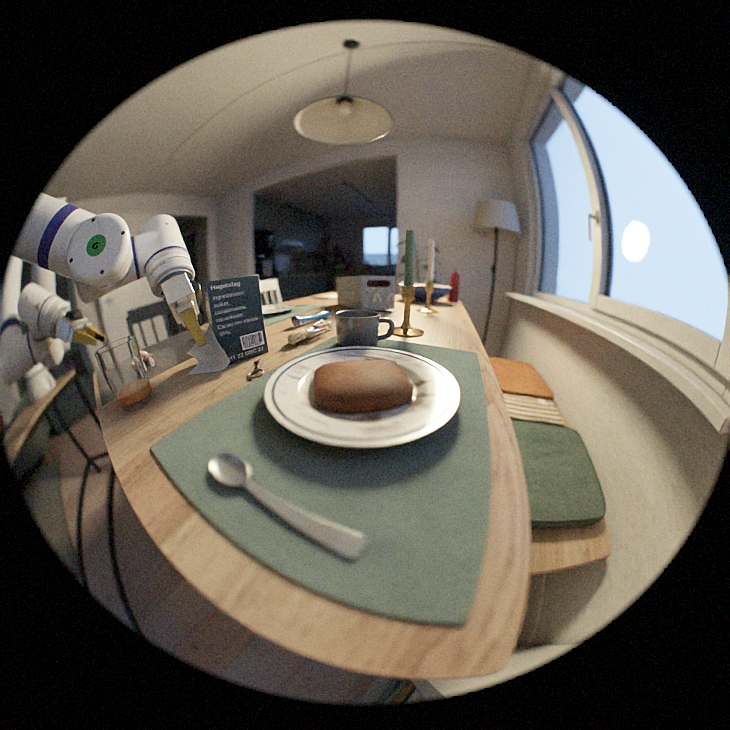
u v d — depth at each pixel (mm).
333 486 126
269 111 544
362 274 4400
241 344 318
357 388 203
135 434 135
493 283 1323
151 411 177
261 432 172
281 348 380
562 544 177
